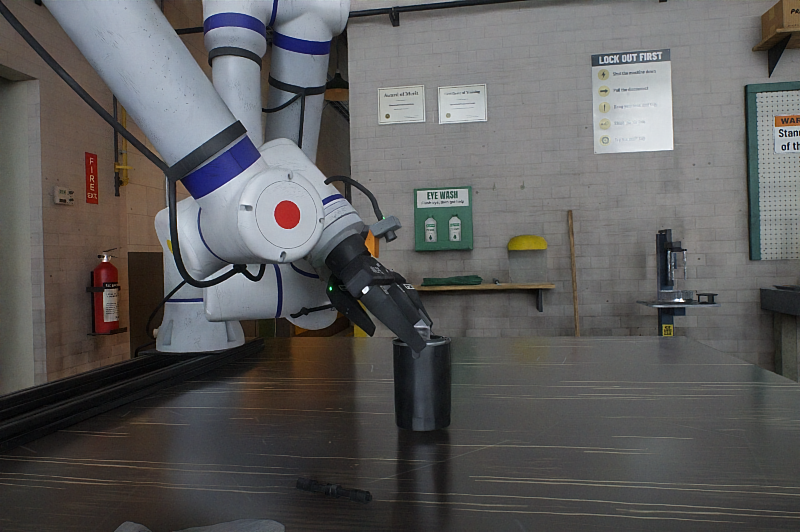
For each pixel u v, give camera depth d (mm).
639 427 729
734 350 3019
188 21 4417
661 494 524
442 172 3269
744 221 3008
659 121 3073
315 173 766
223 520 494
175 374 1079
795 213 2945
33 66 2870
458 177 3254
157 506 526
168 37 532
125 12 504
